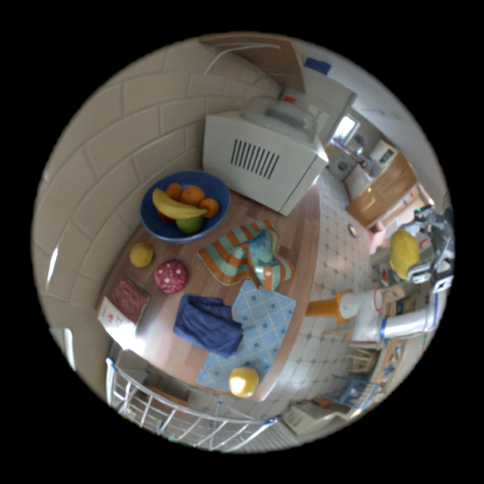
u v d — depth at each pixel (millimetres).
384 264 1643
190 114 253
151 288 282
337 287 1448
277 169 334
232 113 287
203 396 605
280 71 207
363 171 2063
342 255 1717
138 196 284
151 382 527
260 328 298
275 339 290
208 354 243
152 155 248
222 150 341
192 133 329
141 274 289
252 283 349
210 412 475
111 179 168
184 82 127
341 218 2142
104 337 213
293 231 464
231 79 221
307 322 1177
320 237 1747
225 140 309
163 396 374
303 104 674
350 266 1668
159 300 275
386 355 372
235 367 236
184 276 301
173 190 326
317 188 660
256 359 255
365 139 1851
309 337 1099
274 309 328
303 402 596
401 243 76
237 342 261
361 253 1889
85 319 135
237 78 232
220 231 399
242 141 297
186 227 308
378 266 1720
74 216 99
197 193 341
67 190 59
